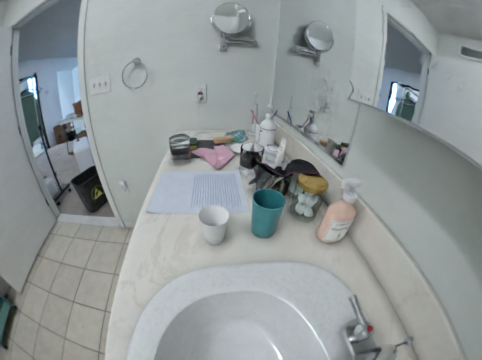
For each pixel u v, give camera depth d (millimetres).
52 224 1141
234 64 880
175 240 366
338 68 402
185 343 243
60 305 600
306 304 240
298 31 567
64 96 3671
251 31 782
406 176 245
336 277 283
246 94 984
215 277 285
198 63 847
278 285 275
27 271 624
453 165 139
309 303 241
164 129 1018
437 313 100
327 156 523
